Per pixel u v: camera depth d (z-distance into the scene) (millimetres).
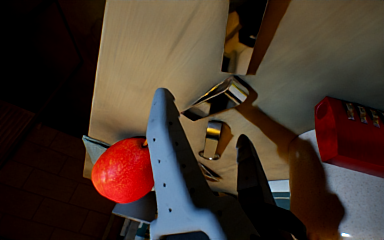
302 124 152
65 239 1910
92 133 264
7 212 1786
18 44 1521
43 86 1968
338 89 117
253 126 169
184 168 81
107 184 203
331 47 97
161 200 82
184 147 87
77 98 2018
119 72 149
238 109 154
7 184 1864
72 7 1146
